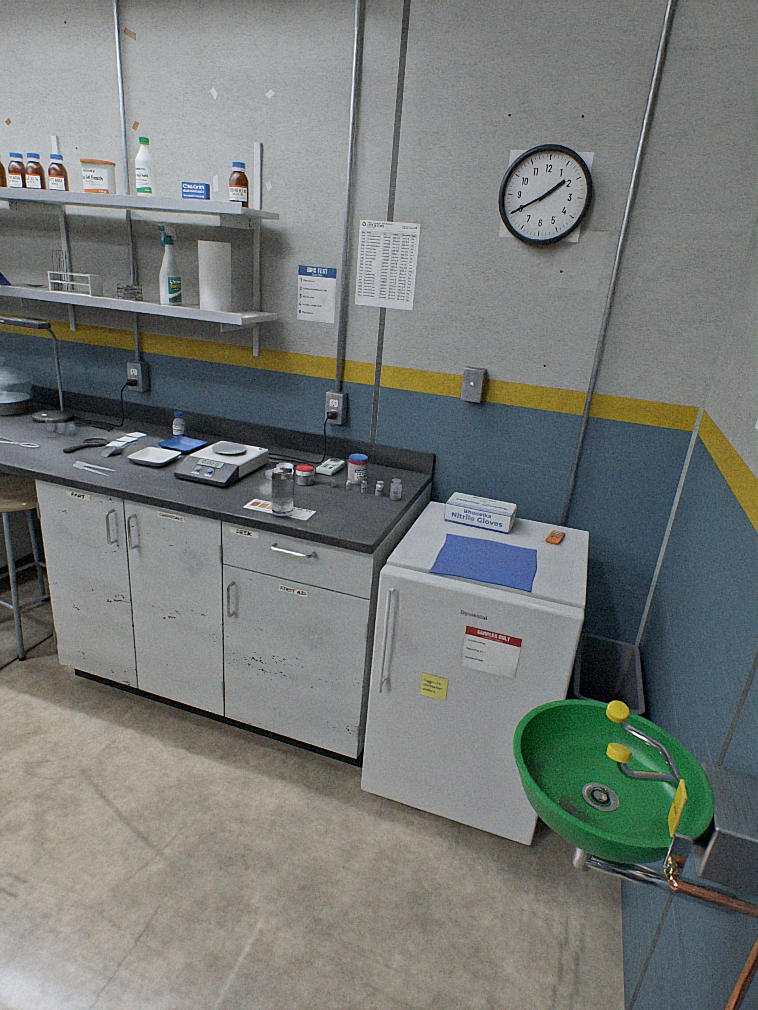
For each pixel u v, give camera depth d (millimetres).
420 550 1846
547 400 2139
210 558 1978
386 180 2075
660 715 1746
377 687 1855
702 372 1959
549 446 2188
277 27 2029
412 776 1925
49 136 2419
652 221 1870
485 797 1859
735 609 1276
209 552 1971
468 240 2053
